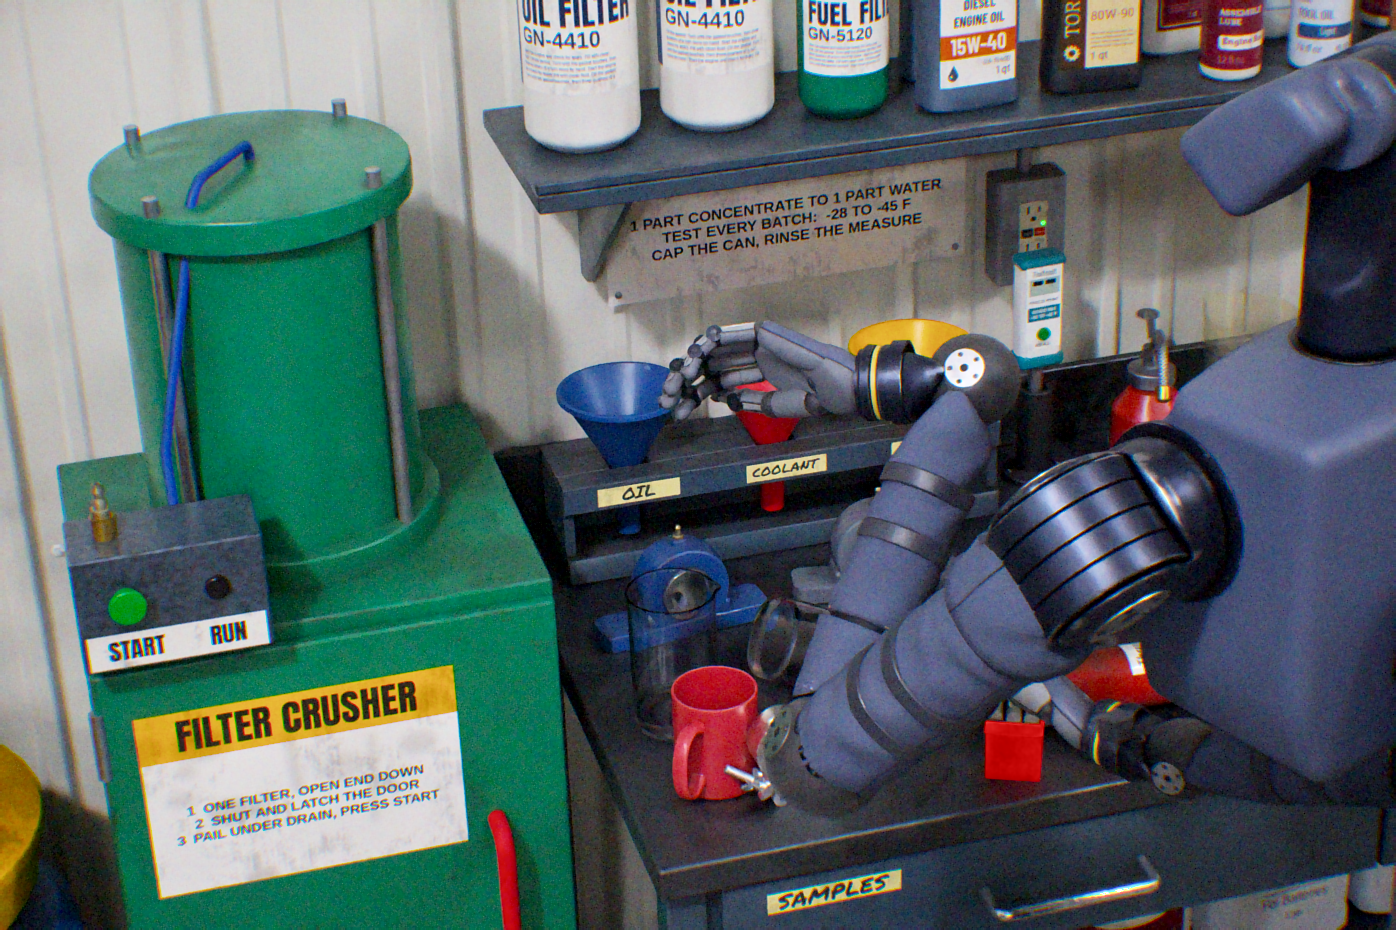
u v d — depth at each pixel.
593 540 2.917
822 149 2.604
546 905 2.640
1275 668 1.739
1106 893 2.471
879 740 1.869
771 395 2.116
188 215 2.344
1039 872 2.496
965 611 1.755
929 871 2.460
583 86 2.597
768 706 2.607
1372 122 1.674
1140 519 1.694
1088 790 2.459
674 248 2.905
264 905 2.551
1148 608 1.729
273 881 2.542
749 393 2.133
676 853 2.392
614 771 2.517
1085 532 1.686
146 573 2.323
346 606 2.466
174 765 2.457
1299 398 1.720
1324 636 1.722
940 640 1.790
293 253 2.367
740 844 2.401
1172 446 1.742
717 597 2.727
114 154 2.494
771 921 2.436
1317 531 1.680
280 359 2.406
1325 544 1.687
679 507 2.965
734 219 2.910
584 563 2.828
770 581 2.829
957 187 2.966
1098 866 2.512
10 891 2.562
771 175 2.601
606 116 2.617
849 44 2.654
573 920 2.656
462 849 2.584
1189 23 2.834
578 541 2.916
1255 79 2.764
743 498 2.982
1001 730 2.454
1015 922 2.514
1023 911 2.452
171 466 2.399
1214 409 1.720
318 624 2.454
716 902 2.437
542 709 2.539
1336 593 1.713
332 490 2.480
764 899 2.422
